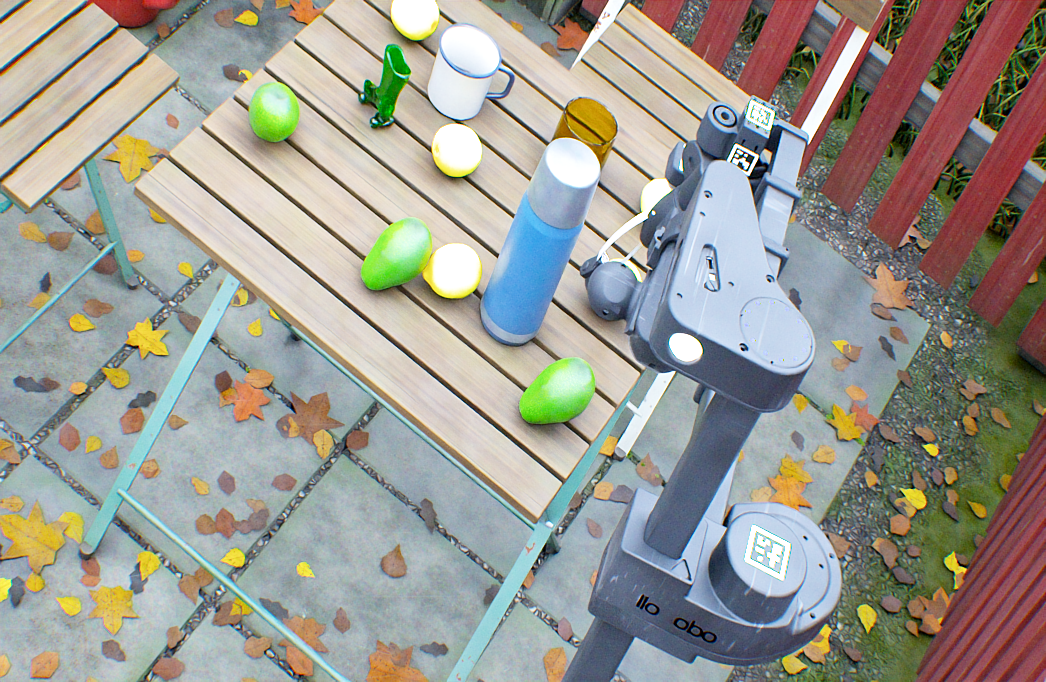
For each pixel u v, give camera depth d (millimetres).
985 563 3316
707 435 1783
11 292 3278
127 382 3249
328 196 2600
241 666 3030
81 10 3048
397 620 3164
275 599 3114
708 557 1931
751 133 2326
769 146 2382
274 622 2986
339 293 2517
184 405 3263
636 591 1908
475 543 3296
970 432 3806
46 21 2990
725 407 1756
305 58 2727
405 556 3237
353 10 2810
